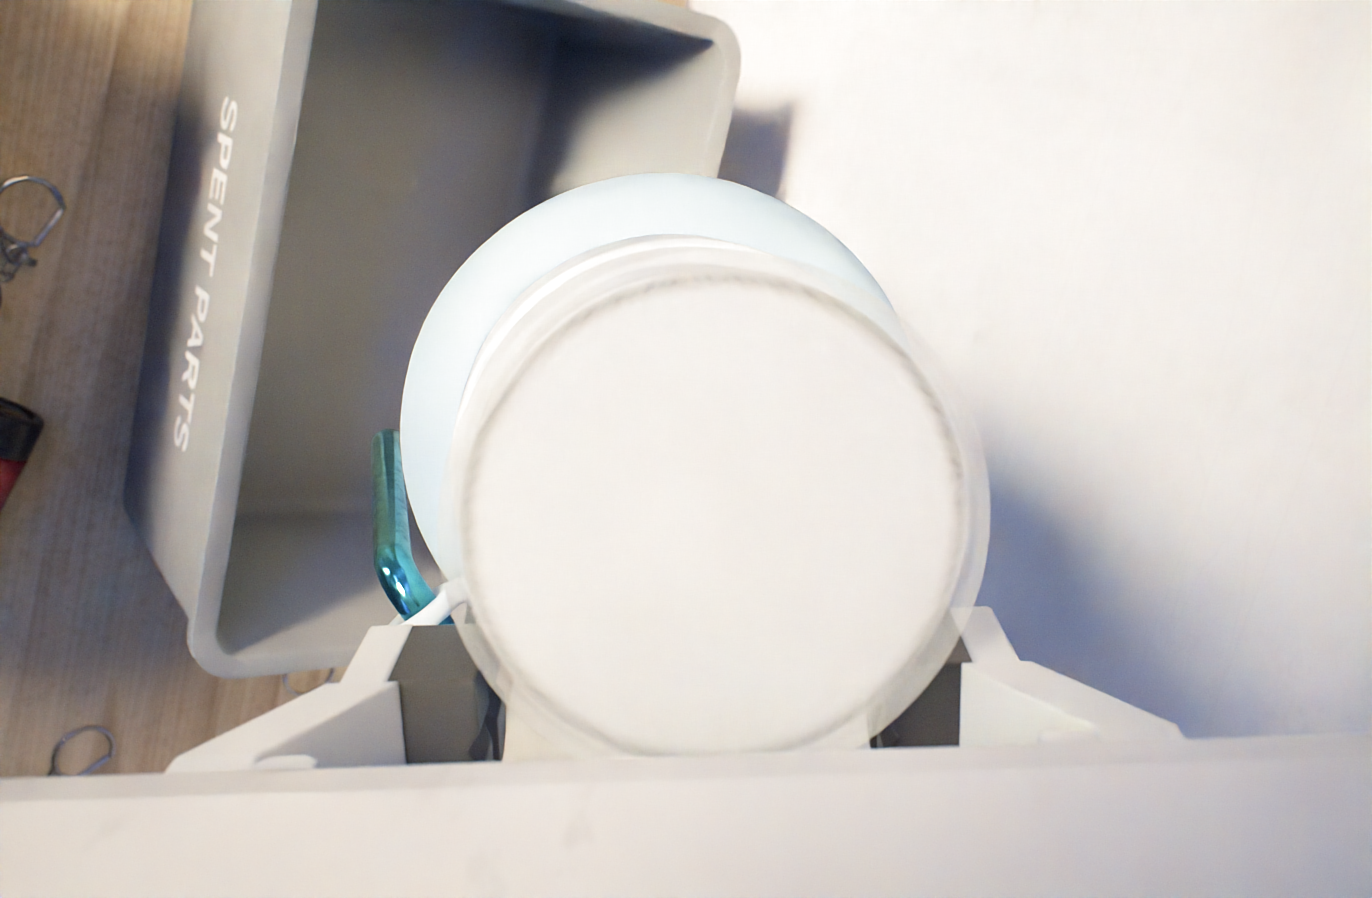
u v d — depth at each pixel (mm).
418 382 179
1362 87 335
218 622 404
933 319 432
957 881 93
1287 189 348
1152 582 370
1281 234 348
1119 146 385
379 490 204
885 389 131
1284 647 342
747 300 128
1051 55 404
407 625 156
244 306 354
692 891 93
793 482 131
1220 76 363
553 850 97
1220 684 354
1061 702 133
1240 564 351
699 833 99
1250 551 350
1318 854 95
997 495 410
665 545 130
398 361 498
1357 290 333
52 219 408
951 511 134
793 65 487
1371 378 329
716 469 130
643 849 97
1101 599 381
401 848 98
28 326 417
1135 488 375
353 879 95
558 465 128
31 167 402
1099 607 382
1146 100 379
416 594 180
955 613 156
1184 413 366
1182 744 111
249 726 132
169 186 420
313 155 451
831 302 130
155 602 474
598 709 131
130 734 485
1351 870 93
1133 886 92
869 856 96
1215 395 359
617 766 109
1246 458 352
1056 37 403
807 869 95
